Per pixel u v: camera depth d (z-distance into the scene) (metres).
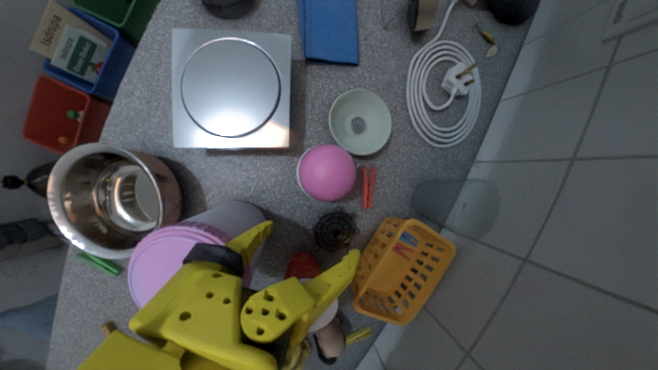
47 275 0.759
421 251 0.330
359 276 0.282
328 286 0.097
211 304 0.064
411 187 0.321
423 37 0.283
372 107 0.269
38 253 0.818
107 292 0.250
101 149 0.172
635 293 0.115
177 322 0.055
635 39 0.165
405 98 0.294
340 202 0.301
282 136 0.222
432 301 0.292
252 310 0.069
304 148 0.277
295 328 0.093
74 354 0.252
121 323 0.262
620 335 0.113
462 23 0.291
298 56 0.253
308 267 0.238
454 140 0.319
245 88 0.202
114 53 0.654
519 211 0.227
